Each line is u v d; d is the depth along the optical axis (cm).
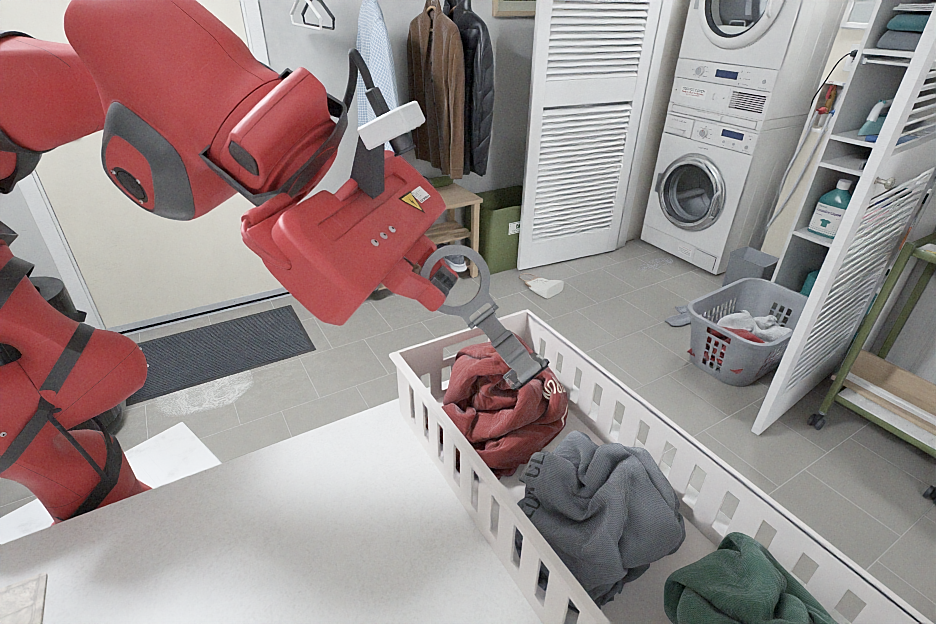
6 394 61.2
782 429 196.0
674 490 67.5
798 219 248.6
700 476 176.0
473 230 280.1
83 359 66.4
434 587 61.2
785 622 43.4
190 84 33.5
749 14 284.0
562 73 252.1
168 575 61.8
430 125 239.6
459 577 62.3
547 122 262.2
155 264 234.2
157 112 34.6
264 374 218.3
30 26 177.7
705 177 333.8
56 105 48.2
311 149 36.1
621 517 53.8
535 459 63.6
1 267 62.5
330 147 37.3
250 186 35.0
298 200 40.8
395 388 212.2
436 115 232.9
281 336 241.5
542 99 254.2
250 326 248.4
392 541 66.2
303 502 71.0
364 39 203.6
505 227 288.2
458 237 281.4
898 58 218.9
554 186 285.4
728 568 51.4
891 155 141.0
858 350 177.2
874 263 185.4
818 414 194.5
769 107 252.0
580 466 60.8
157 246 231.1
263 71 35.4
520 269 302.8
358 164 36.1
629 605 59.4
